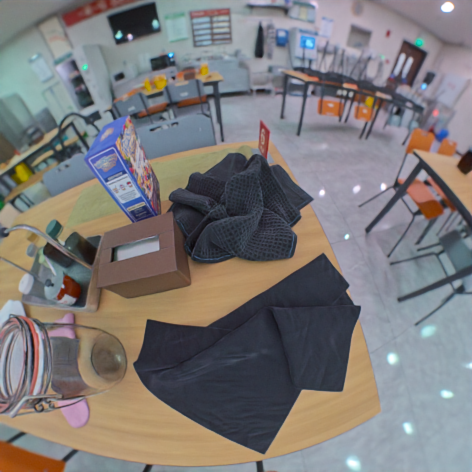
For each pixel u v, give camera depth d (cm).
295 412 17.1
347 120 245.3
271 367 21.2
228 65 238.7
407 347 70.0
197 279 29.1
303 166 161.7
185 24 175.3
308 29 182.3
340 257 109.1
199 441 14.9
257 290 27.8
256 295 26.8
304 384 19.1
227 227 28.5
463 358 53.1
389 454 36.8
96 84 182.2
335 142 192.7
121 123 23.2
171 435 15.2
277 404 18.0
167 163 47.7
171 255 22.6
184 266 26.9
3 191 165.3
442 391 47.1
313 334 22.5
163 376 19.0
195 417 17.1
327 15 167.7
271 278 28.8
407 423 43.9
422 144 70.8
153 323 25.0
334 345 21.9
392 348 72.3
